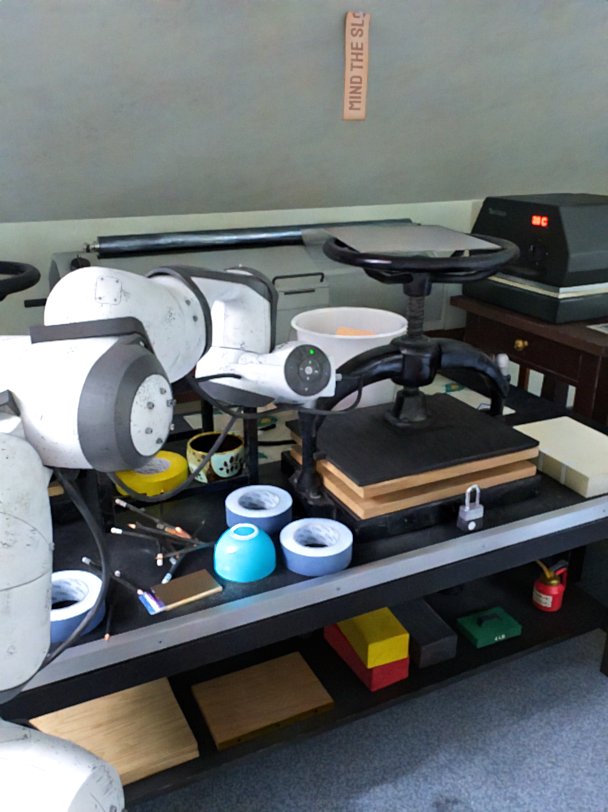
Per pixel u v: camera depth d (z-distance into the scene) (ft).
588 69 7.027
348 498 4.302
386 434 4.584
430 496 4.362
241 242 7.268
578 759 5.141
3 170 6.278
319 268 7.273
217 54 5.493
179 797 4.839
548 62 6.731
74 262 6.409
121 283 2.154
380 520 4.227
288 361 3.067
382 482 4.188
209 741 4.615
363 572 3.965
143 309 2.190
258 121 6.497
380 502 4.242
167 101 5.899
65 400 1.846
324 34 5.572
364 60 5.593
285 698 4.886
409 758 5.141
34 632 1.826
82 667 3.366
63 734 4.517
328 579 3.902
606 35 6.537
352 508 4.276
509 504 4.689
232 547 3.877
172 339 2.336
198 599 3.739
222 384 3.121
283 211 8.386
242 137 6.687
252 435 4.589
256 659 5.322
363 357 4.432
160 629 3.512
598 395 6.361
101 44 5.096
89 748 4.416
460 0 5.579
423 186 8.697
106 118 5.921
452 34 5.965
